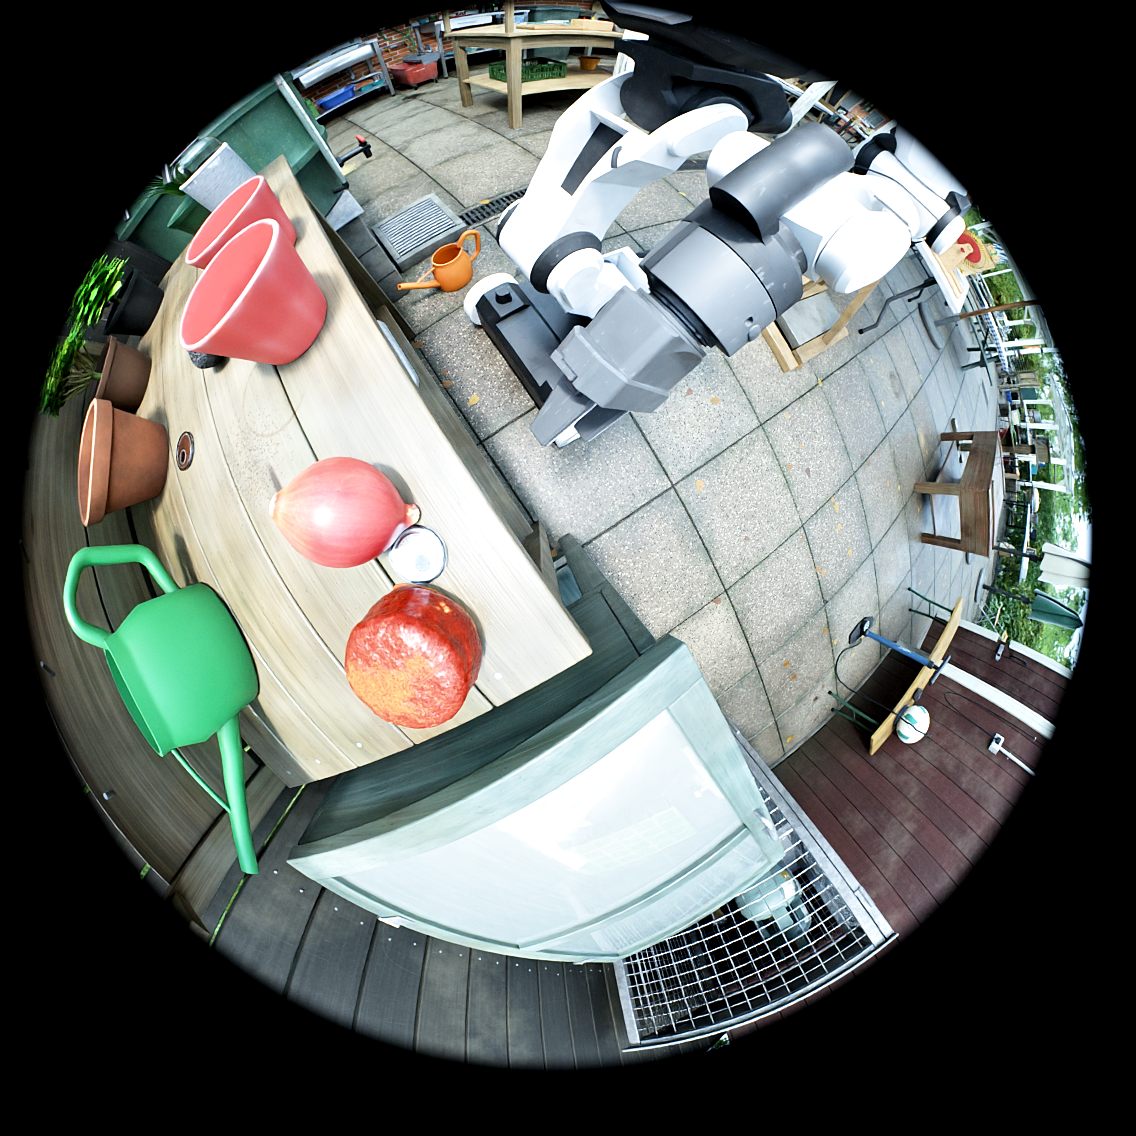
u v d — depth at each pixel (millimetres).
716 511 1064
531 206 303
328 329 177
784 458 1051
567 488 1021
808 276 113
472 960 211
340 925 139
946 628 798
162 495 177
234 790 125
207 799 120
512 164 776
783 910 275
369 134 593
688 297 125
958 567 1320
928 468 1126
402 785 246
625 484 1030
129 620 88
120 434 87
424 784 235
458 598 214
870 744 852
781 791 595
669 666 227
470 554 210
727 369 986
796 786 1085
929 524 1188
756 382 999
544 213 302
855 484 1093
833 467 1071
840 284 90
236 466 186
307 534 132
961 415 1101
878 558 1169
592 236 343
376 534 157
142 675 79
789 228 82
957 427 1063
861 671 1290
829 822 742
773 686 1218
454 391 950
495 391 959
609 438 1004
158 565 142
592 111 142
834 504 1098
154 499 176
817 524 1105
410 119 598
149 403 153
